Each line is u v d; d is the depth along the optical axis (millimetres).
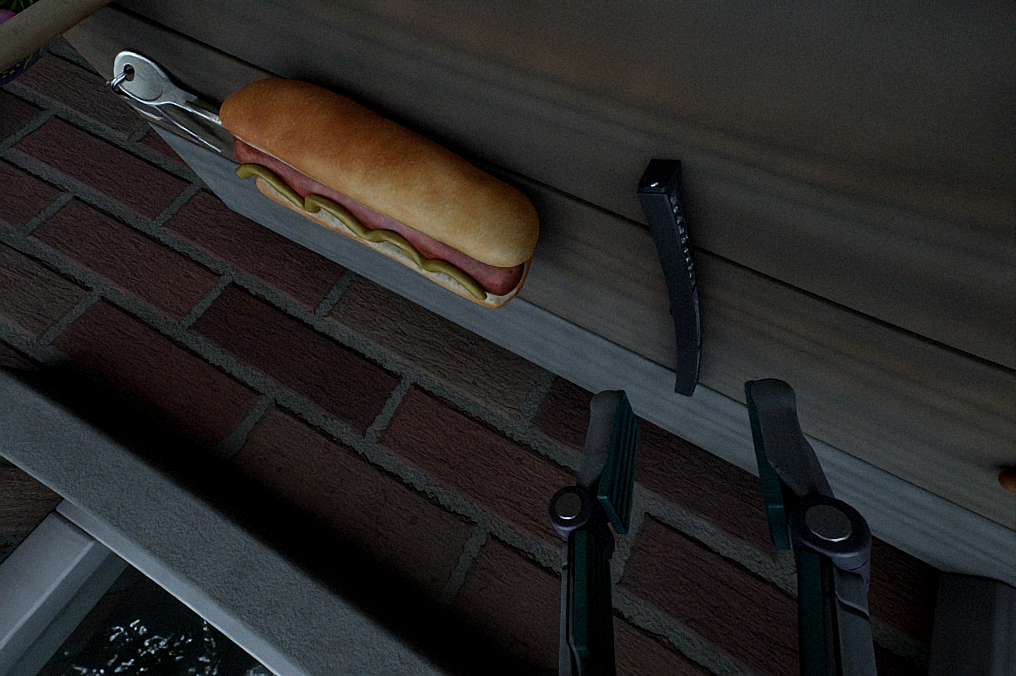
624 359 286
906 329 153
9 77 192
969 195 110
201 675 1528
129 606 1056
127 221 481
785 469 117
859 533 100
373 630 298
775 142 120
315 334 422
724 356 223
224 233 471
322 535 353
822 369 192
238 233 471
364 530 354
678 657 316
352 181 175
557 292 255
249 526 330
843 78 101
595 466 142
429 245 185
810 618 94
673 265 162
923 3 87
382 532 353
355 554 347
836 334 170
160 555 320
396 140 174
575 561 123
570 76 134
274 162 193
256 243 465
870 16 91
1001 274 122
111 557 461
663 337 237
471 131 177
